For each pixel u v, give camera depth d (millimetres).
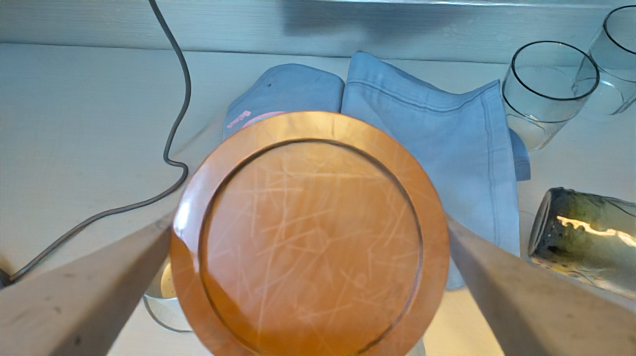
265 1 490
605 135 462
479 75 515
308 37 526
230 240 138
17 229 439
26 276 412
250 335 135
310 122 143
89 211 446
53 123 510
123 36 558
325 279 137
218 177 140
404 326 137
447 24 489
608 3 451
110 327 99
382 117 446
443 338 364
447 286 373
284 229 139
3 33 578
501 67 520
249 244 138
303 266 138
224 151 141
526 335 91
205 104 514
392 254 139
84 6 525
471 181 389
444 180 408
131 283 110
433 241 140
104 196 454
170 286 392
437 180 414
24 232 437
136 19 533
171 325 375
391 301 137
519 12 466
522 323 93
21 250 427
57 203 453
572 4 454
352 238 139
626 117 473
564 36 485
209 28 531
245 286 137
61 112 519
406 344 136
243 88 524
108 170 471
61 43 581
